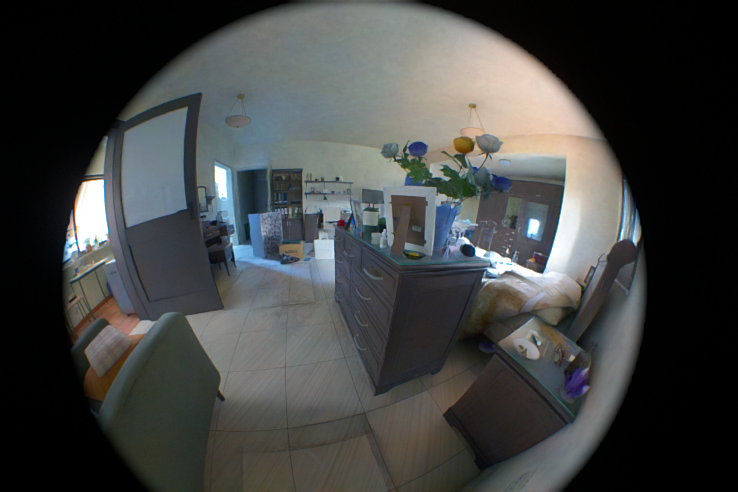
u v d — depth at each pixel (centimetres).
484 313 92.8
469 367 97.5
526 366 34.8
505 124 141.7
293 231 425.9
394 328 60.5
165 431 21.1
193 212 97.8
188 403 36.8
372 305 76.1
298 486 39.2
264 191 513.4
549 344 40.7
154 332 34.1
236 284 196.2
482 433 45.3
